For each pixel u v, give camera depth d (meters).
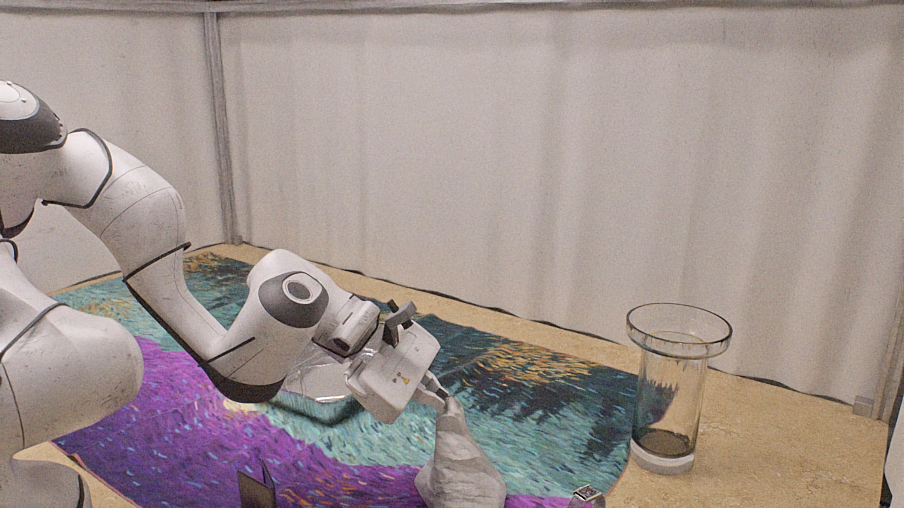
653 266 1.409
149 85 1.922
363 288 1.827
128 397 0.669
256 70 1.985
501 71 1.512
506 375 1.357
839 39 1.128
